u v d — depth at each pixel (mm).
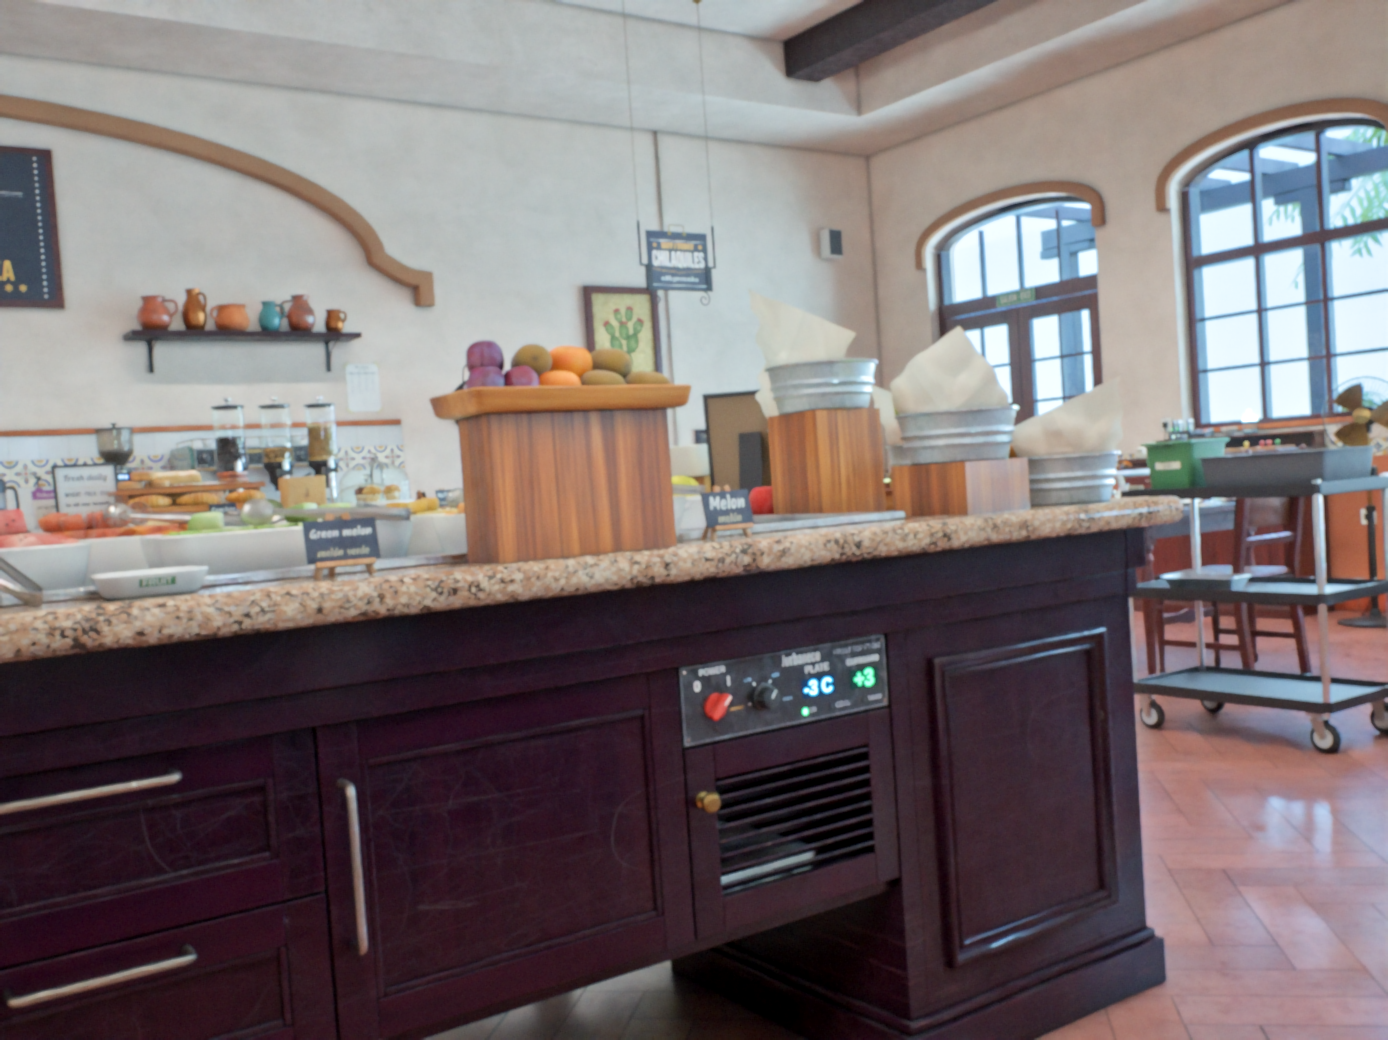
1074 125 8849
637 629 1773
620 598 1758
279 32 6984
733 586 1867
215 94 7613
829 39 8573
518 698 1699
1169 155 8263
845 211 10409
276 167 7724
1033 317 9380
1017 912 2240
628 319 9204
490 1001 1673
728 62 8700
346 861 1566
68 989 1355
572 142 8981
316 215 7951
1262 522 5404
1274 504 5428
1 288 6942
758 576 1893
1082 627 2345
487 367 1613
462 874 1660
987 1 7748
